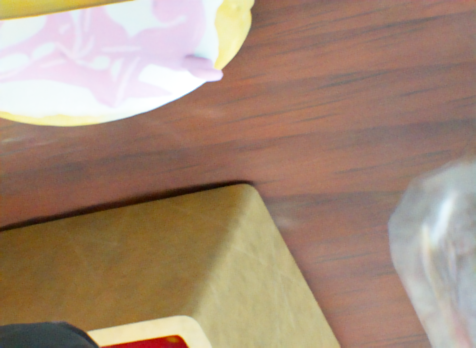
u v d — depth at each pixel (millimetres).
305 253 235
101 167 233
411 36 204
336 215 228
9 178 240
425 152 216
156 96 212
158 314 195
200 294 197
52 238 235
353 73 210
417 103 211
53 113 220
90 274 217
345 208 227
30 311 213
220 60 207
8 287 224
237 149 224
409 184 221
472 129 211
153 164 230
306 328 231
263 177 227
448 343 240
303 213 230
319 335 236
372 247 231
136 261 215
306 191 226
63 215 242
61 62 212
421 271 232
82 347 116
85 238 230
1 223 247
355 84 211
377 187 223
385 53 207
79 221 237
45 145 233
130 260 216
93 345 121
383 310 239
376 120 215
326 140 219
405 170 219
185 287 200
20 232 242
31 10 107
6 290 223
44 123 222
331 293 239
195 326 193
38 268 226
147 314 197
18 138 233
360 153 219
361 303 239
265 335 214
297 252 235
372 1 201
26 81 216
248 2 201
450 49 204
